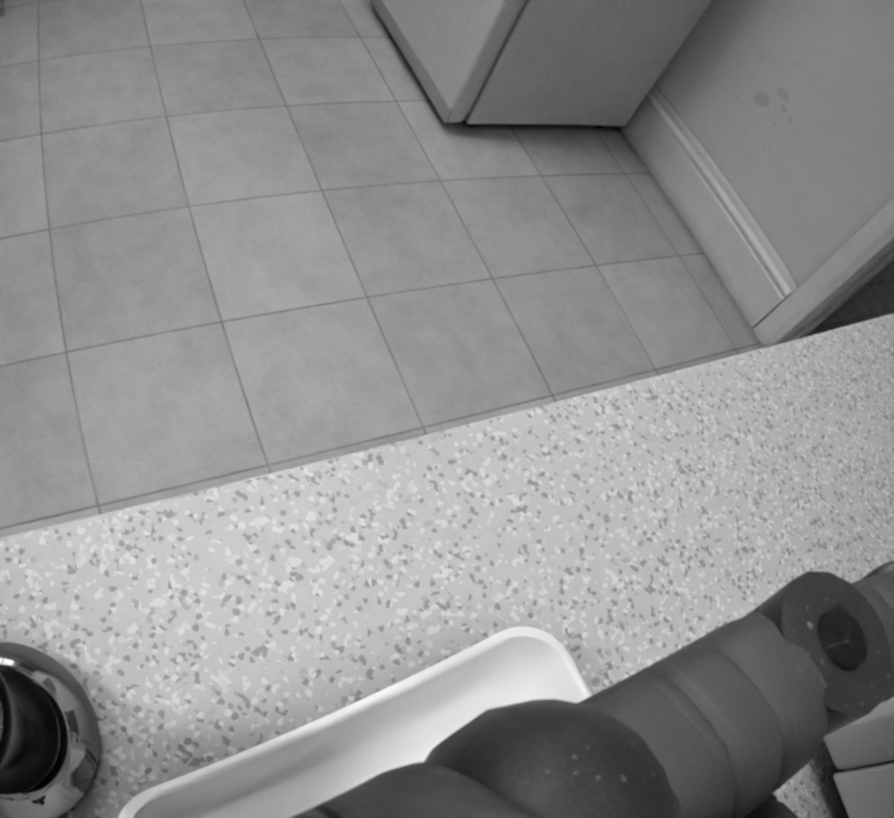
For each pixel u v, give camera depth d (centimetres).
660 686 5.6
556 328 161.9
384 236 158.1
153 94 157.0
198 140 154.3
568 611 28.7
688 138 191.5
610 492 32.2
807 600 6.6
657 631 29.6
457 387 145.4
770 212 175.1
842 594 6.8
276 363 134.3
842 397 41.7
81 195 136.9
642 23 167.0
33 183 134.1
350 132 171.1
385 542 27.6
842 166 152.5
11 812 17.4
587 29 163.2
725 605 31.3
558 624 28.3
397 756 23.1
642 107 201.7
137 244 136.1
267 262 144.5
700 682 5.7
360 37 193.0
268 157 158.5
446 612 27.0
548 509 30.7
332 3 198.1
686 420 35.9
